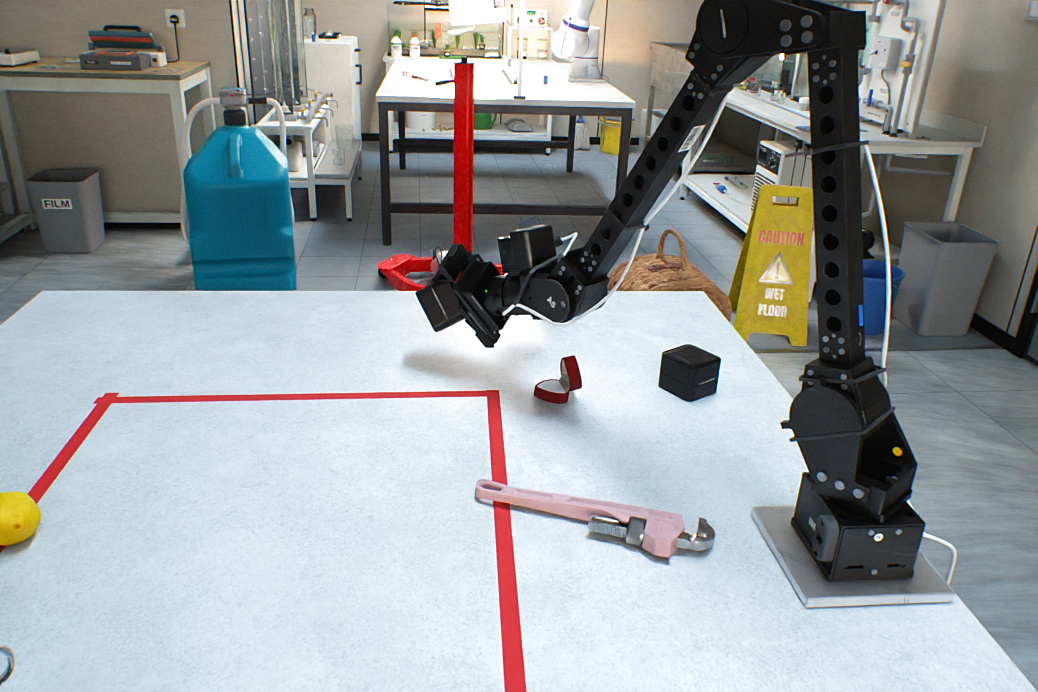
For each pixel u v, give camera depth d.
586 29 4.693
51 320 1.366
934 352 3.366
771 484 0.999
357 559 0.844
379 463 1.009
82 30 4.091
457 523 0.906
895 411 2.885
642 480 0.997
